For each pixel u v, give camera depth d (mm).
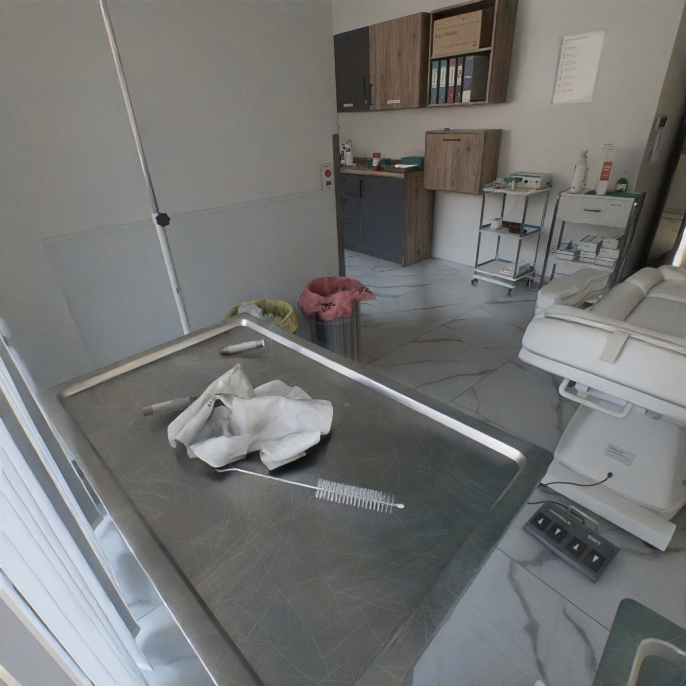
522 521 1542
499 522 473
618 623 391
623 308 1613
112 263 1653
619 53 2645
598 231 3124
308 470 577
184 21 1524
